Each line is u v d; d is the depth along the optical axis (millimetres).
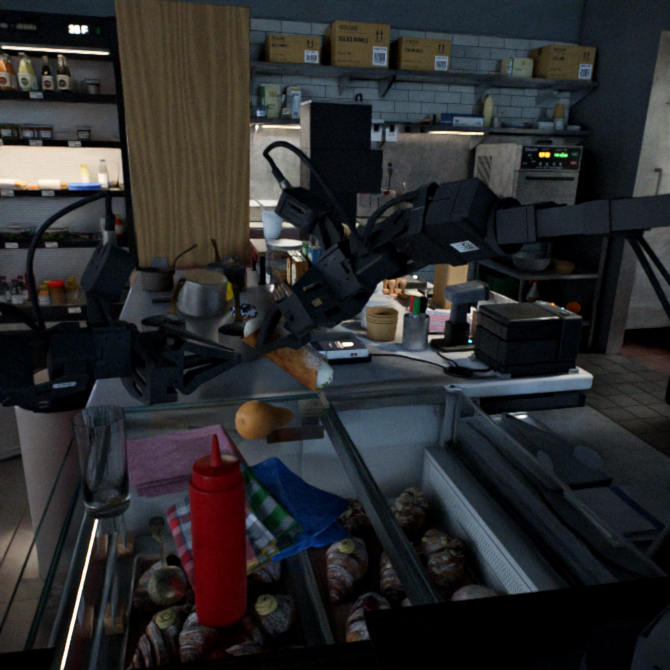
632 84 3855
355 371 1358
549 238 444
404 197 508
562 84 4113
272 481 811
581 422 1295
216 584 589
